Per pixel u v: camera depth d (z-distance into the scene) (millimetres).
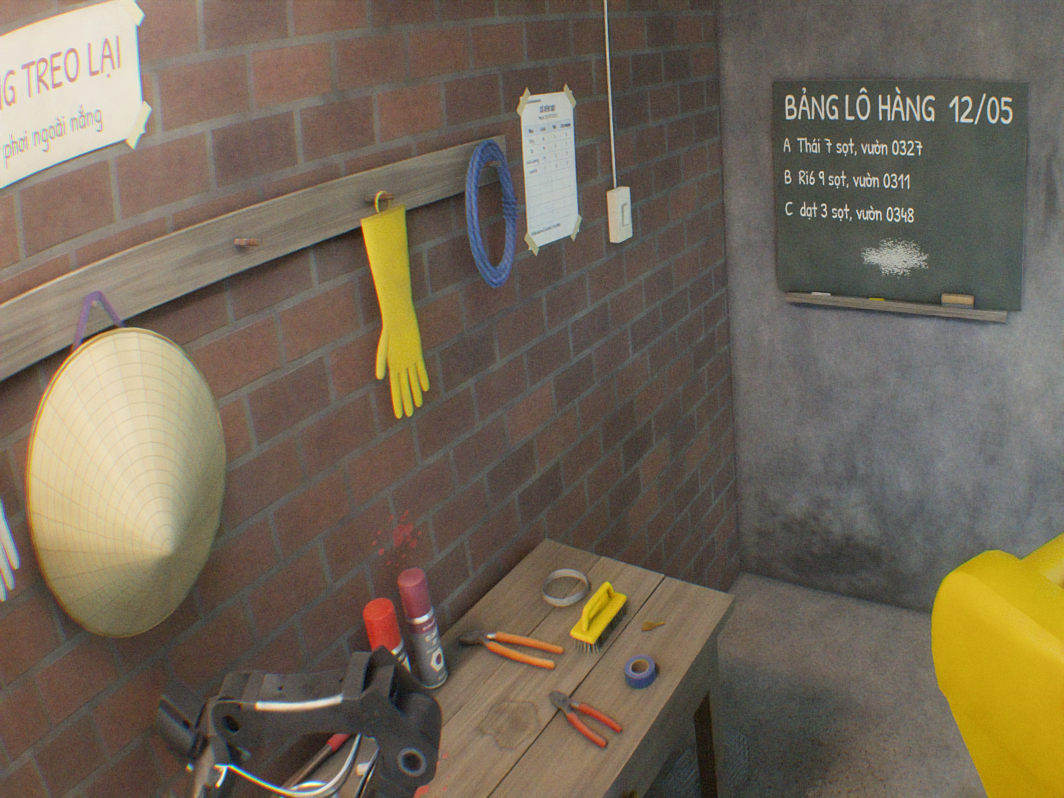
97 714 753
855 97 2534
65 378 713
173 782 882
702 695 1580
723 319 2872
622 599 1585
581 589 1678
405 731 763
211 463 960
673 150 2454
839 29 2523
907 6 2417
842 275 2684
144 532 760
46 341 713
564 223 1938
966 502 2686
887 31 2461
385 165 1368
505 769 1204
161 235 925
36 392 703
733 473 3027
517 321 1785
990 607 728
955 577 782
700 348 2706
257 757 1068
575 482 2034
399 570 1438
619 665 1459
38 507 660
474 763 1209
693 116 2567
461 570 1617
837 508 2903
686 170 2543
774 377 2894
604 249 2120
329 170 1247
